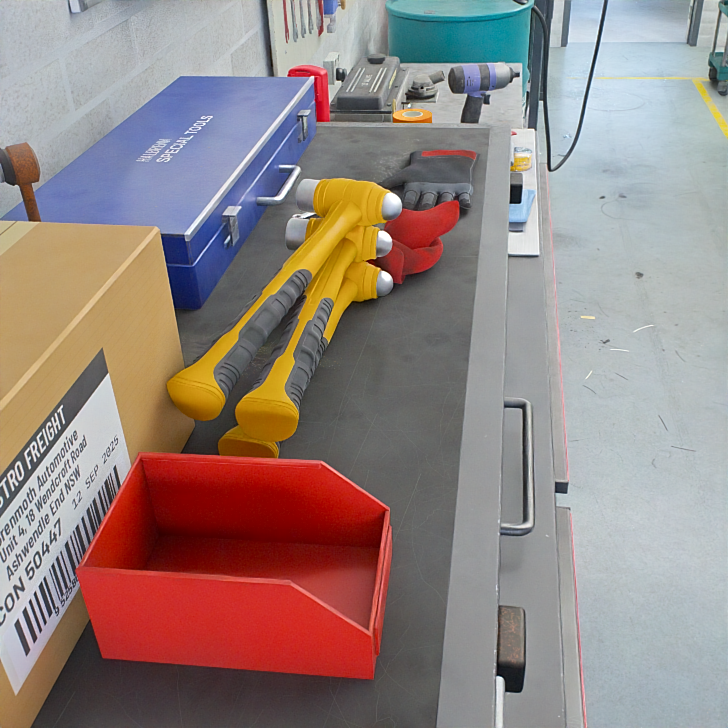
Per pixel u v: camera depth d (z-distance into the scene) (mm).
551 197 4377
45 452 479
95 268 560
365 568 570
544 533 919
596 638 2091
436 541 593
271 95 1215
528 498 900
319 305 732
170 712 488
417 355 791
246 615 484
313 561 577
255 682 503
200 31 1631
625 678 1994
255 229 1040
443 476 649
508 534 867
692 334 3233
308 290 755
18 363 467
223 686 501
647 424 2787
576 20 7730
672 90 5839
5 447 440
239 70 1881
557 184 4518
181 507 587
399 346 806
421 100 2482
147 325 604
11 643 457
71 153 1166
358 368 777
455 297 880
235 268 954
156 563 581
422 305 869
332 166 1210
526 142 1933
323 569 571
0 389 446
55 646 504
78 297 528
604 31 7338
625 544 2348
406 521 610
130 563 553
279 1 2062
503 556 894
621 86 5963
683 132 5123
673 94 5762
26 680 474
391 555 570
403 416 714
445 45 3247
